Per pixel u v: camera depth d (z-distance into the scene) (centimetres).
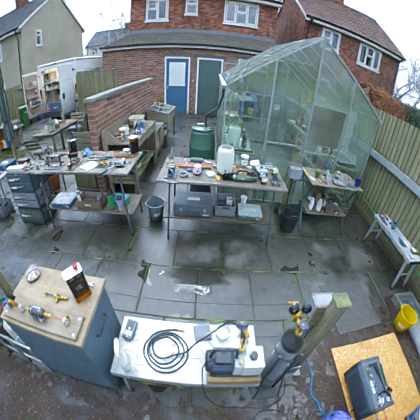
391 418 113.9
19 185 233.2
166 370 116.1
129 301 204.0
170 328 138.4
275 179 244.8
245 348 106.5
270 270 253.2
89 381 128.0
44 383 124.0
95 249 251.2
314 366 164.9
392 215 281.4
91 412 119.4
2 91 240.0
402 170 258.8
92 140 284.0
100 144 296.1
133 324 133.7
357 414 118.6
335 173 307.0
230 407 138.6
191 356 124.9
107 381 120.2
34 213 259.3
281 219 311.6
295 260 268.5
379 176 314.3
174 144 549.5
